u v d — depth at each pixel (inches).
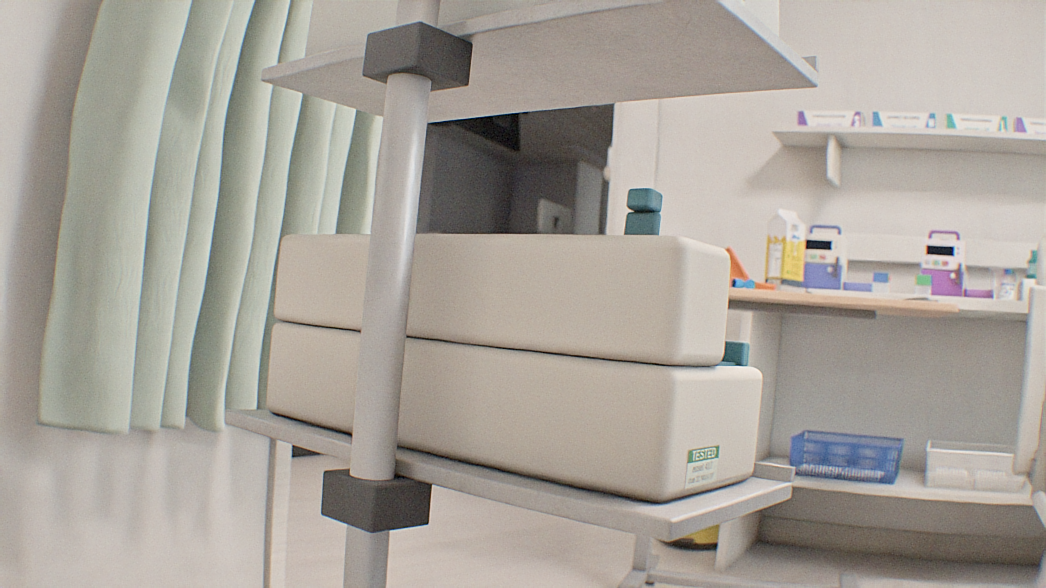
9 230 43.51
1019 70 102.82
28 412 44.95
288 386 25.69
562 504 17.85
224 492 59.47
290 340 25.83
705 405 18.75
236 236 50.68
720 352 19.23
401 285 20.58
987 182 104.90
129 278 43.06
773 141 121.33
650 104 130.15
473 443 20.81
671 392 17.68
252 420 25.19
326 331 24.87
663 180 129.40
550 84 24.86
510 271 20.61
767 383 112.22
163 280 46.51
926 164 109.68
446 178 356.56
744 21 18.14
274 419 25.31
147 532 53.05
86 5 46.72
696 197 126.57
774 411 117.75
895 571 98.41
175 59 43.82
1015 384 100.50
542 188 395.97
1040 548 94.69
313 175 55.63
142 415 46.02
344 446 22.39
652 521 16.45
